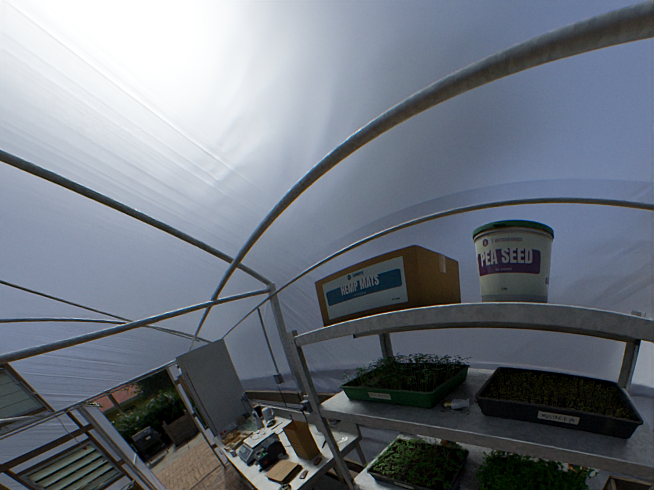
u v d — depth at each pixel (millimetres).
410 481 770
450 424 465
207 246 529
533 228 257
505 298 349
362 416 545
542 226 254
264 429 1322
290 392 1569
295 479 1028
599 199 326
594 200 334
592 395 493
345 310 466
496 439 419
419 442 967
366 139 188
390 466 882
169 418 4110
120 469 1085
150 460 3266
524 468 663
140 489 1288
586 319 239
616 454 342
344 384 638
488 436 423
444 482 789
